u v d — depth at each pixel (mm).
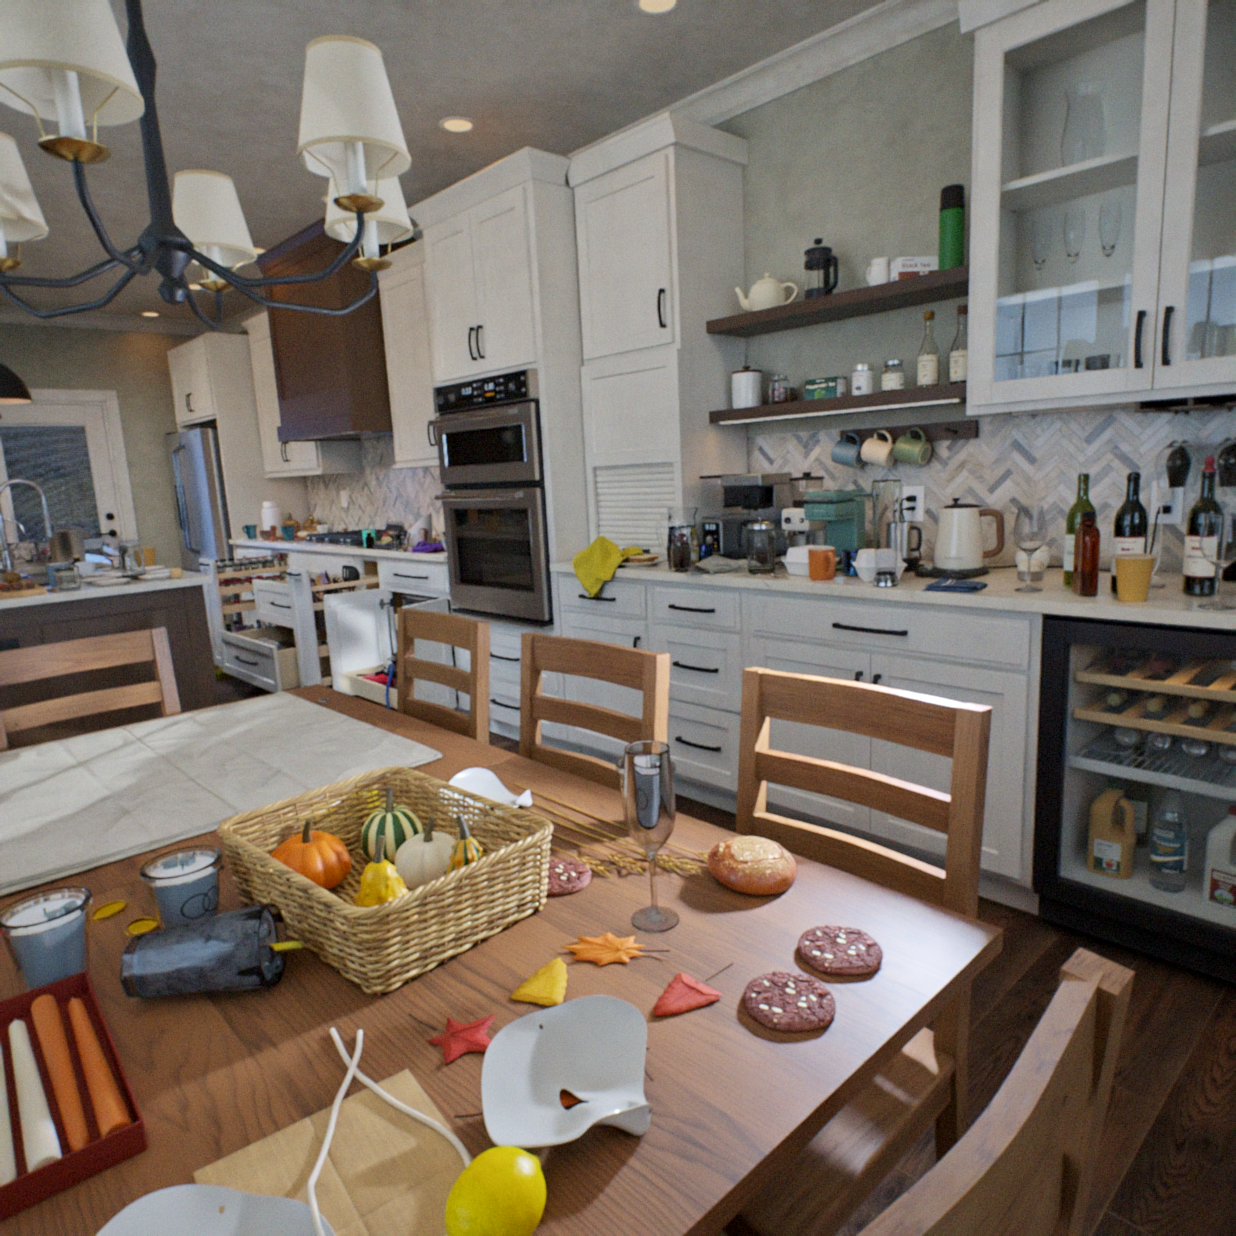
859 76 2890
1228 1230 1383
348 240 1349
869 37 2815
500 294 3537
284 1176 649
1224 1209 1421
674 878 1095
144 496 7141
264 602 5392
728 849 1071
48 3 759
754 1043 776
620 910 1022
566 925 994
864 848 1276
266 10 2574
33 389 6528
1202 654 1876
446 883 896
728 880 1041
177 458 6493
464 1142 678
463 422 3820
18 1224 622
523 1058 728
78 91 819
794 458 3316
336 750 1660
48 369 6597
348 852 1207
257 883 1021
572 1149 665
